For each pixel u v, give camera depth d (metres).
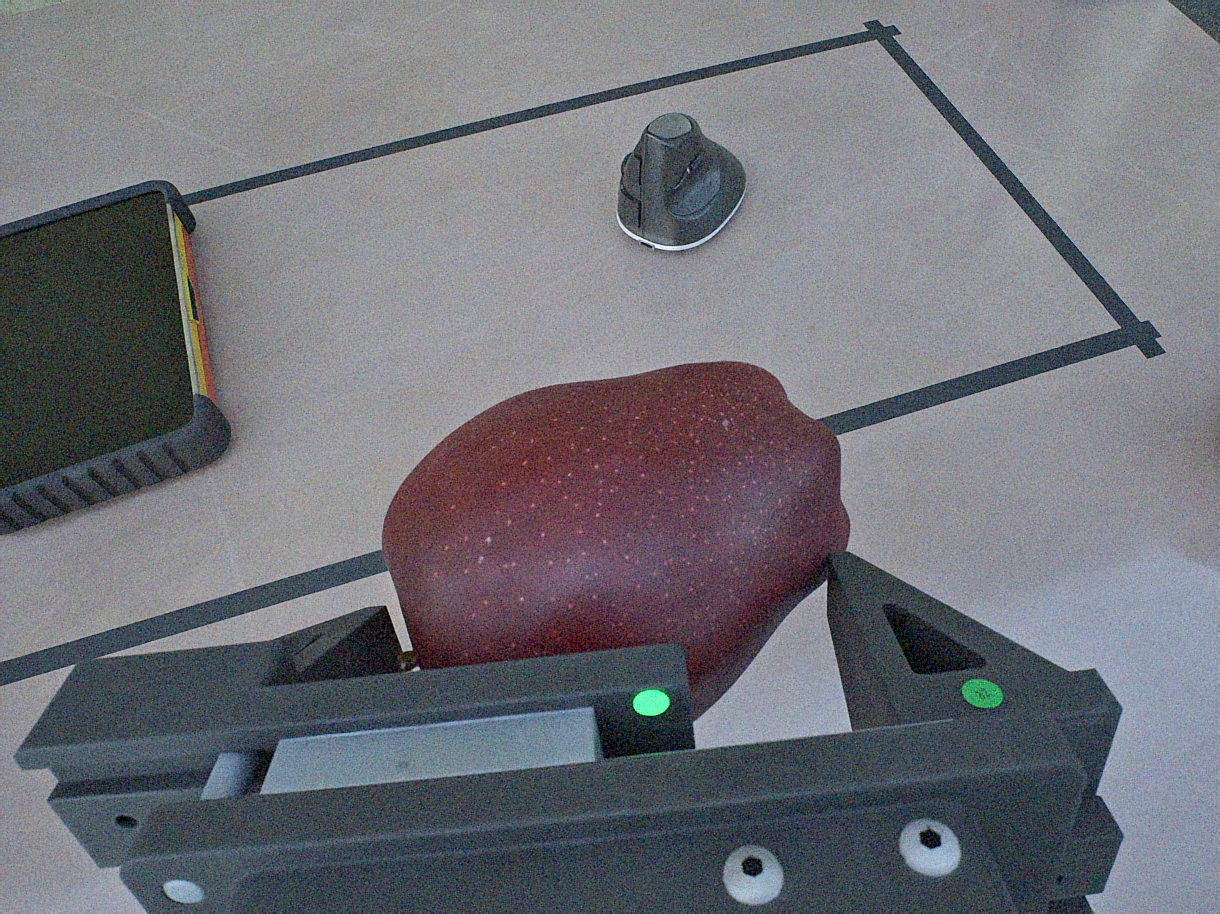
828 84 0.605
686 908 0.080
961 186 0.542
